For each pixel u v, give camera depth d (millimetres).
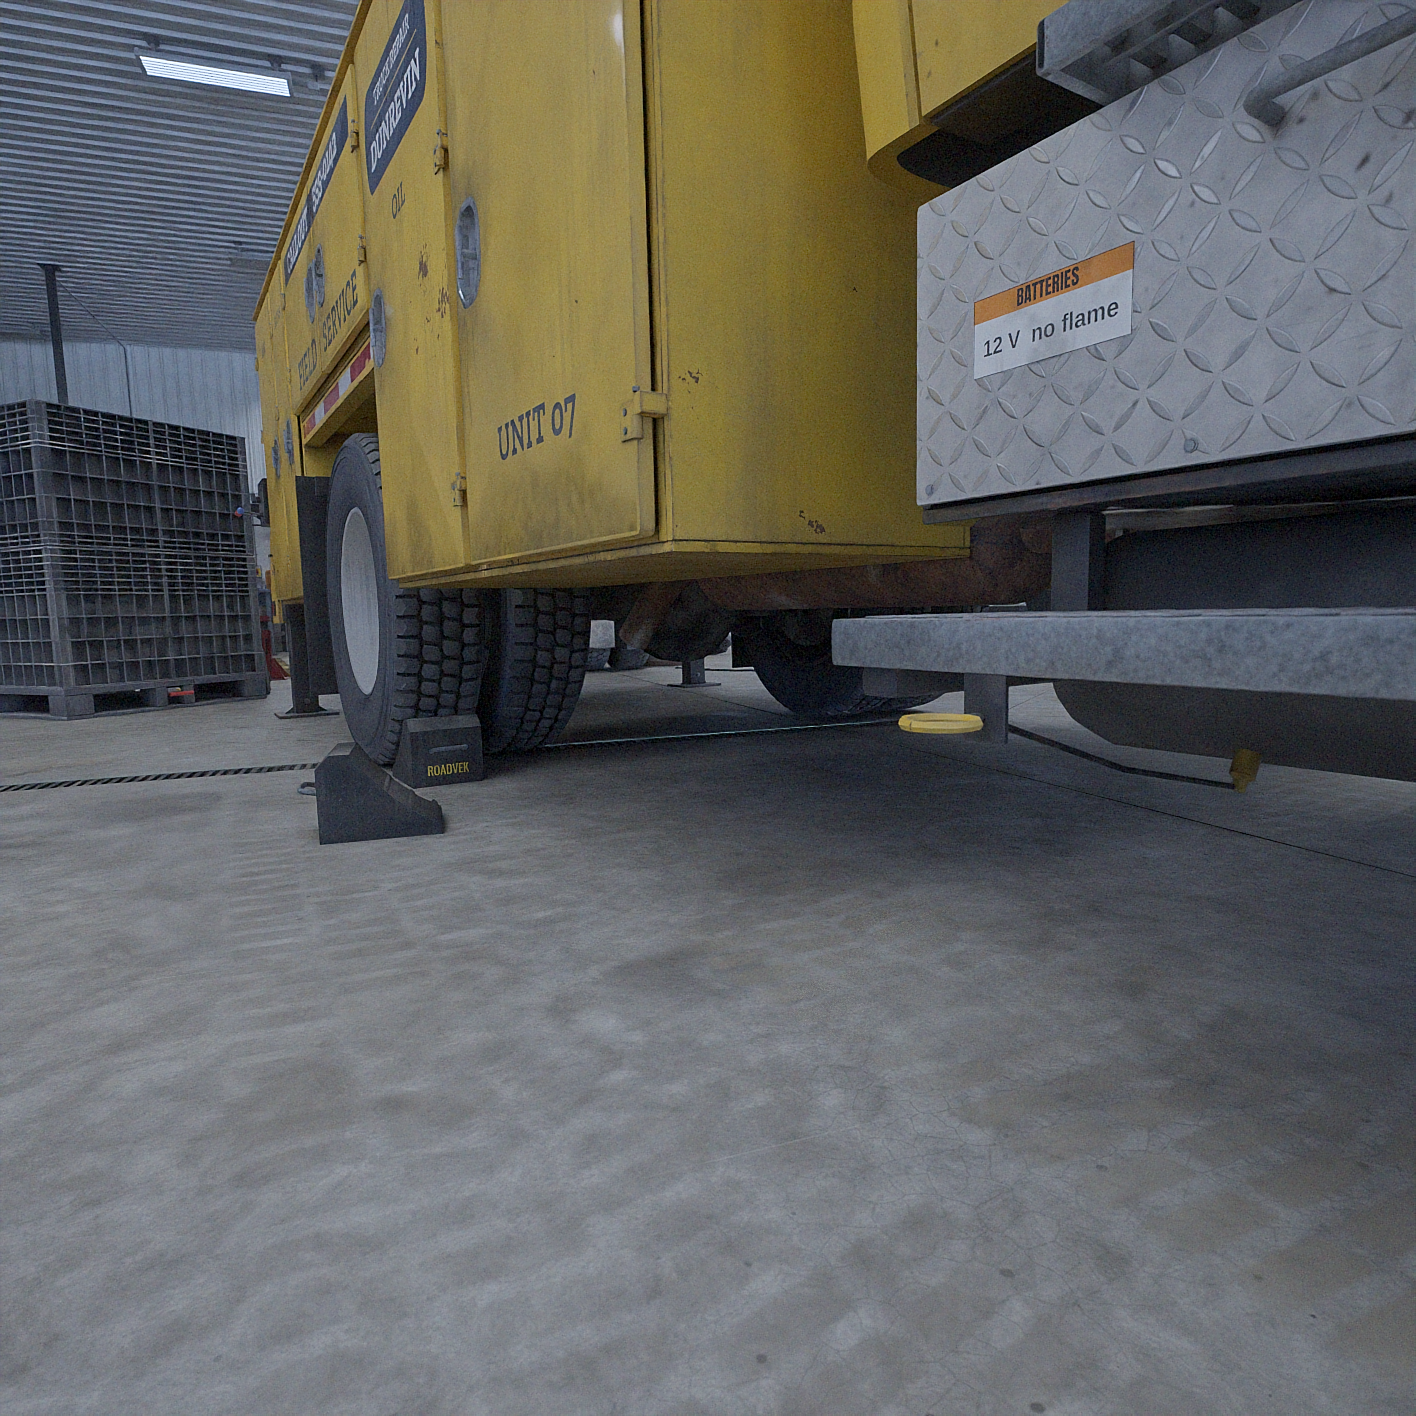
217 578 5196
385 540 2231
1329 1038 966
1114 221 702
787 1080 906
